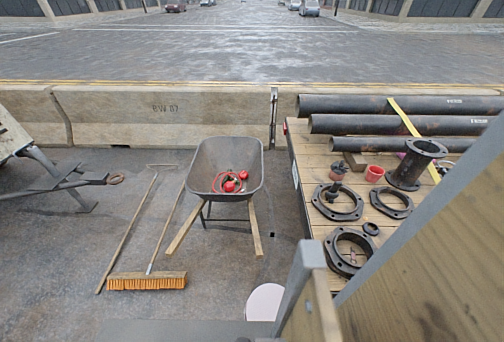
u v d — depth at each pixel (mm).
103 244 1873
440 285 271
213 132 2963
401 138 1507
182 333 698
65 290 1580
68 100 2751
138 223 2048
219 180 2006
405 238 344
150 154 2940
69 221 2061
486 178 219
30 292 1568
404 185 1396
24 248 1839
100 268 1708
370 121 1648
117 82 5364
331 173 1440
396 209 1212
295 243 1891
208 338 688
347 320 544
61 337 1363
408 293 328
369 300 440
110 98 2727
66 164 1970
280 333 523
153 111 2834
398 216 1197
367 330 447
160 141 2988
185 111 2828
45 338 1358
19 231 1971
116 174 1909
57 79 5524
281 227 2022
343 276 955
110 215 2119
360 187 1411
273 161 2832
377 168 1442
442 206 276
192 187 1669
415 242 315
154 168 2702
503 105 1829
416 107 1839
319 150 1747
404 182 1387
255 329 708
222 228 2009
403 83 5441
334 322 196
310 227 1180
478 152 232
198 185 1779
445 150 1220
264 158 2883
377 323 410
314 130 1685
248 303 1225
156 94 2687
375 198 1303
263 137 2969
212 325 716
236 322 723
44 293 1563
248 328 710
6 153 2005
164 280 1553
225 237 1935
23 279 1639
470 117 1662
